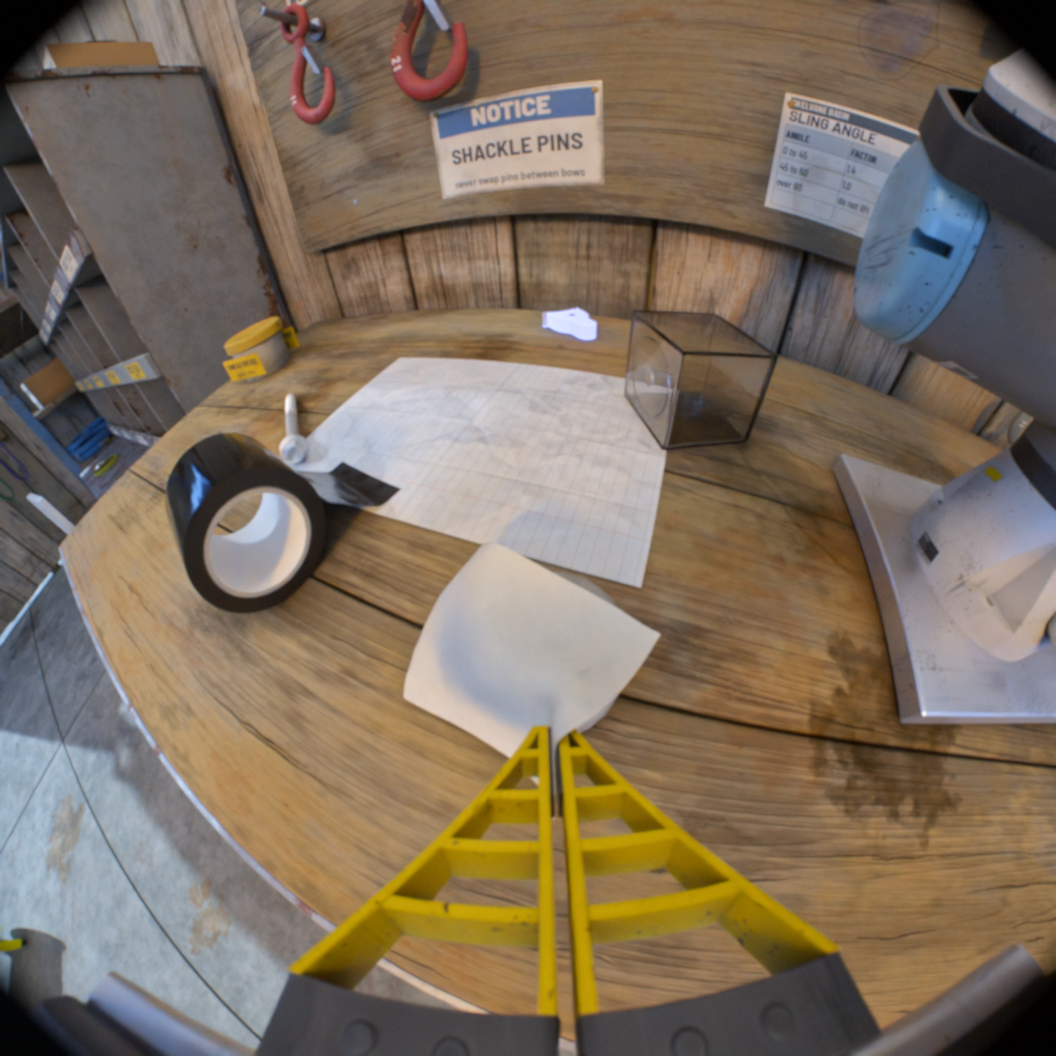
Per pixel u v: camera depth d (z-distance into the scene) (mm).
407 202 353
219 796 112
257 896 561
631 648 112
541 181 297
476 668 114
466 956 78
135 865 520
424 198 345
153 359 366
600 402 283
